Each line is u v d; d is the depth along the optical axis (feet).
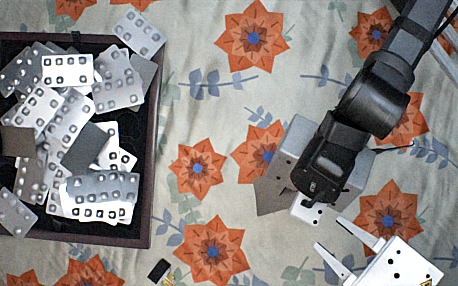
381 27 3.486
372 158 2.248
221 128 3.448
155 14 3.520
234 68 3.480
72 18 3.529
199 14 3.514
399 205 3.387
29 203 3.399
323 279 3.356
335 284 3.352
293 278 3.360
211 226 3.397
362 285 2.392
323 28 3.492
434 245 3.361
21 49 3.496
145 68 3.404
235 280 3.366
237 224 3.396
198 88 3.473
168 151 3.442
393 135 3.425
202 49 3.494
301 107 3.451
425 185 3.394
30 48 3.434
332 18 3.496
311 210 2.066
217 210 3.405
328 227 3.384
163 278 3.205
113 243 3.323
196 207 3.409
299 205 2.067
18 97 3.404
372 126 1.797
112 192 3.244
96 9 3.530
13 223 3.341
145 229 3.327
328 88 3.458
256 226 3.392
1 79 3.401
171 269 3.378
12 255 3.402
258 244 3.383
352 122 1.916
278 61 3.478
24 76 3.362
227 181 3.419
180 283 3.370
